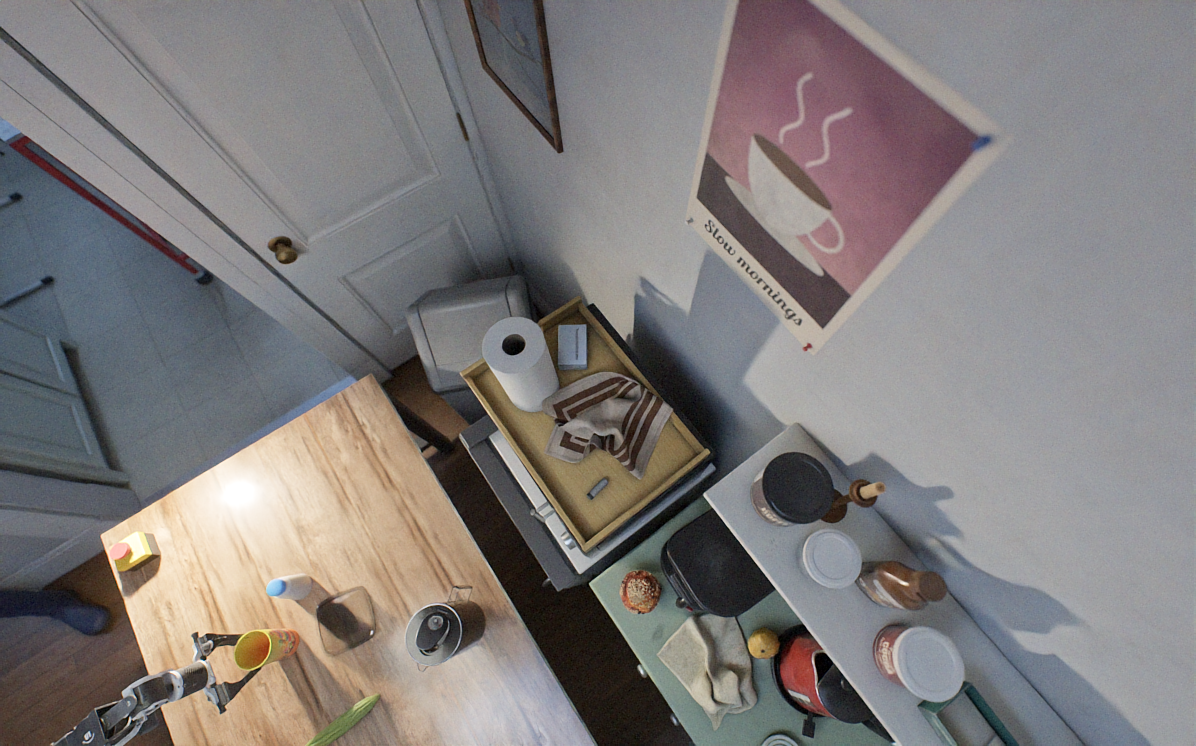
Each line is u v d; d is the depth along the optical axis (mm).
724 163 684
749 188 670
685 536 1024
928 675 718
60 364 2233
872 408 724
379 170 1554
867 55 437
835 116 498
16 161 2842
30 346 2148
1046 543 592
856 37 436
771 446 922
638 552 1280
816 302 690
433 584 1342
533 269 2175
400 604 1324
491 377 1150
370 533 1388
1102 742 723
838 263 611
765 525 873
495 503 2179
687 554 1011
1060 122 353
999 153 395
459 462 2242
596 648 1981
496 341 930
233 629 1302
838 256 604
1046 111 356
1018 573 664
